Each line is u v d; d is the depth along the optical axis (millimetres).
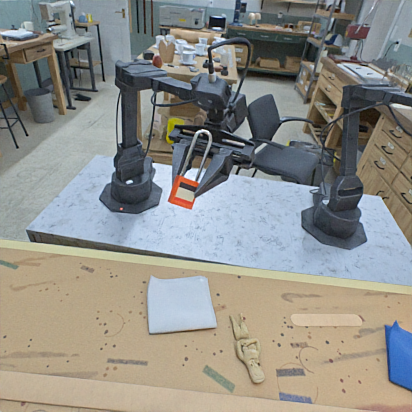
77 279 618
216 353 517
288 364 512
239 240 876
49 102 3261
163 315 548
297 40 5326
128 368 485
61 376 468
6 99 3393
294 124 3970
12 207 2129
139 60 740
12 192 2270
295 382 489
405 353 526
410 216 1641
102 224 883
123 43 4840
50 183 2407
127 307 575
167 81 648
